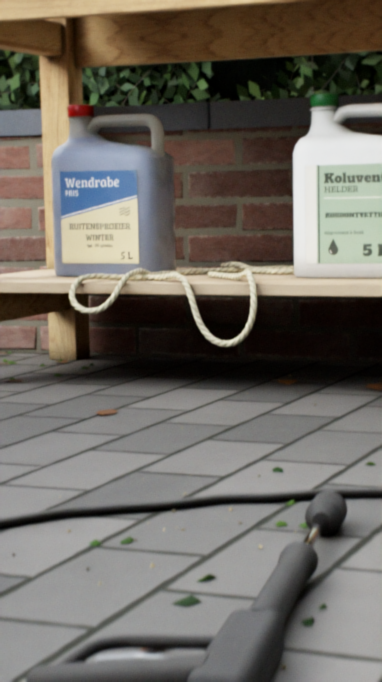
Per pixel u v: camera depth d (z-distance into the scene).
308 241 2.396
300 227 2.404
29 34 2.667
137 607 1.163
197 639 1.010
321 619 1.123
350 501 1.535
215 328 2.831
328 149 2.368
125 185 2.511
